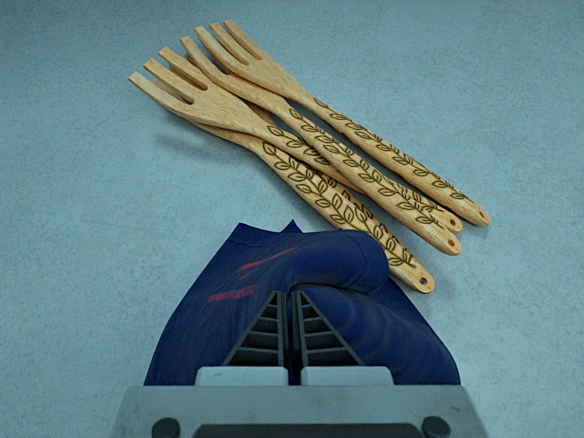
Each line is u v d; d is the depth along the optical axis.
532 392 0.343
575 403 0.339
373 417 0.105
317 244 0.223
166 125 0.426
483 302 0.365
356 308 0.231
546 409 0.339
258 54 0.434
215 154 0.415
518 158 0.404
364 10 0.460
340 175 0.380
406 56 0.441
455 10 0.457
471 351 0.354
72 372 0.359
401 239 0.384
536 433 0.334
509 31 0.446
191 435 0.100
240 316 0.223
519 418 0.338
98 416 0.348
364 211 0.379
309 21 0.459
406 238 0.384
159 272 0.382
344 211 0.364
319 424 0.088
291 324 0.172
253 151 0.397
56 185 0.411
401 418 0.105
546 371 0.347
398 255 0.348
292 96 0.405
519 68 0.433
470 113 0.419
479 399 0.343
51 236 0.396
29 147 0.424
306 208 0.396
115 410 0.349
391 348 0.255
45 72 0.450
